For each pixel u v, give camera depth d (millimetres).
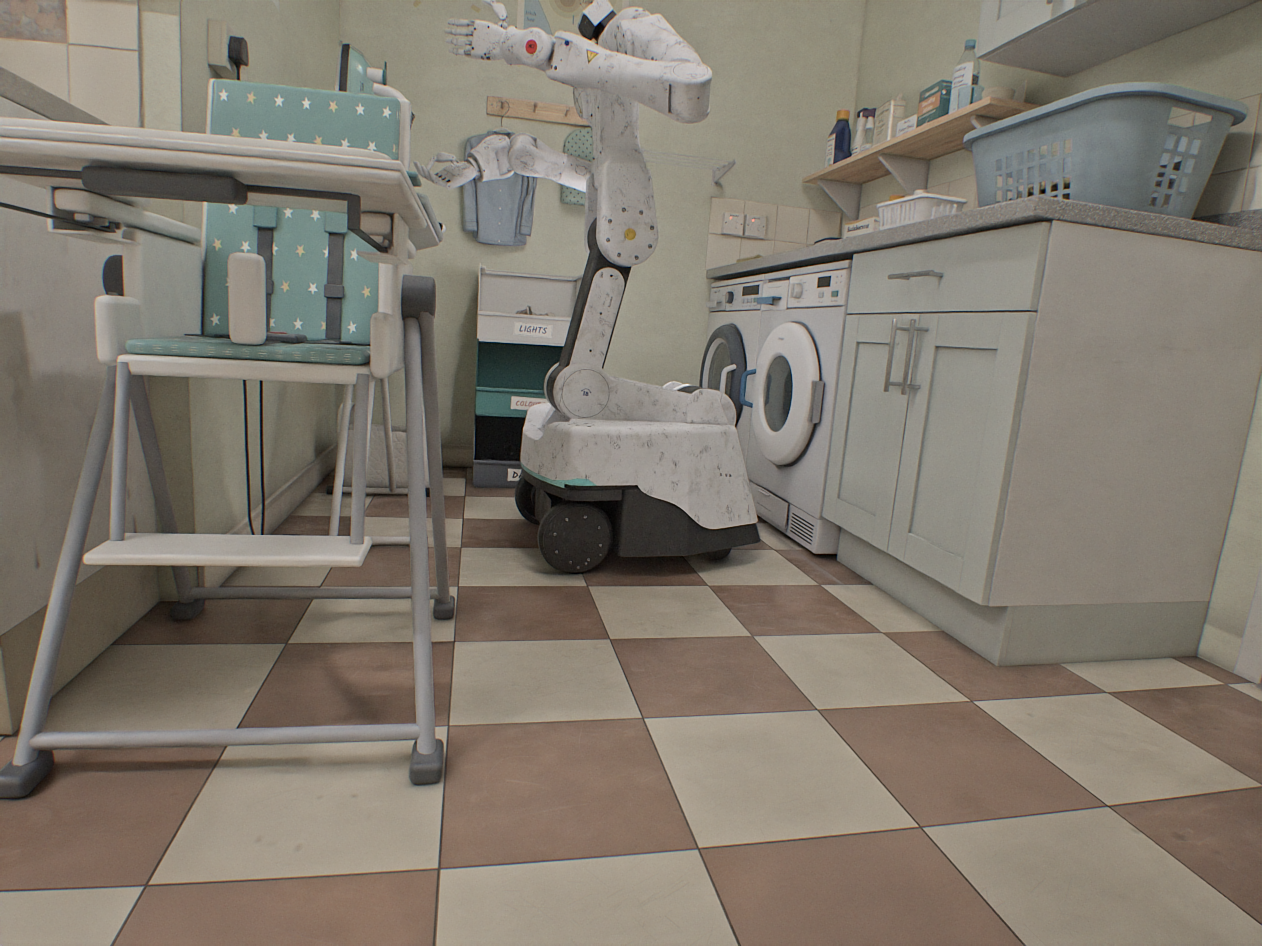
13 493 962
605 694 1225
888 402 1756
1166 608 1501
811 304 2142
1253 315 1398
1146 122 1347
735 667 1361
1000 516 1369
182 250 1104
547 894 775
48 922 676
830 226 3187
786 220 3142
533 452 1863
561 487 1763
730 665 1368
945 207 1648
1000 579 1396
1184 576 1494
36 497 1017
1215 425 1432
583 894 779
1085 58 1807
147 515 1385
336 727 957
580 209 2963
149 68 1273
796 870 837
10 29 1216
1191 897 818
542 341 2644
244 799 886
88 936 666
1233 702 1333
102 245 1176
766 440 2346
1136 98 1337
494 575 1770
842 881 823
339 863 795
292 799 895
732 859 849
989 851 887
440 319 2940
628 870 820
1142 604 1485
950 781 1034
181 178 665
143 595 1379
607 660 1353
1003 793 1011
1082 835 925
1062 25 1641
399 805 902
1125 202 1404
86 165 674
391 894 757
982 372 1426
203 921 699
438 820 880
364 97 1225
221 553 893
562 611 1574
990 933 755
